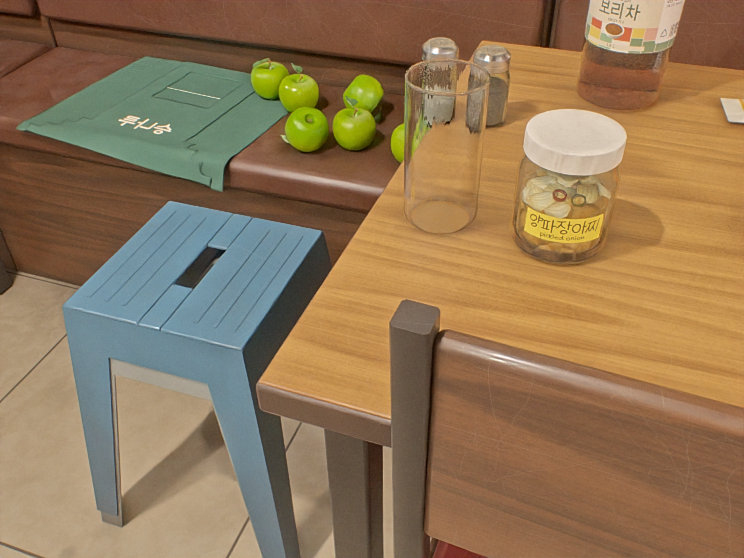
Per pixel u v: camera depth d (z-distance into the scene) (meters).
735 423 0.333
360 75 1.401
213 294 0.990
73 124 1.430
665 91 0.893
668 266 0.628
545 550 0.446
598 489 0.393
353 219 1.333
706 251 0.643
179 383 0.988
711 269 0.624
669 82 0.913
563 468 0.394
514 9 1.310
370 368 0.540
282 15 1.474
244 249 1.068
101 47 1.727
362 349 0.555
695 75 0.927
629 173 0.747
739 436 0.334
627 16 0.781
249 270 1.029
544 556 0.450
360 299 0.601
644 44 0.795
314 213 1.356
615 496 0.391
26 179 1.579
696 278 0.615
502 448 0.404
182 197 1.449
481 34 1.358
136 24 1.609
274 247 1.069
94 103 1.506
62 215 1.611
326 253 1.125
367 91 1.382
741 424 0.333
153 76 1.607
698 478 0.359
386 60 1.458
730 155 0.771
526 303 0.593
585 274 0.621
